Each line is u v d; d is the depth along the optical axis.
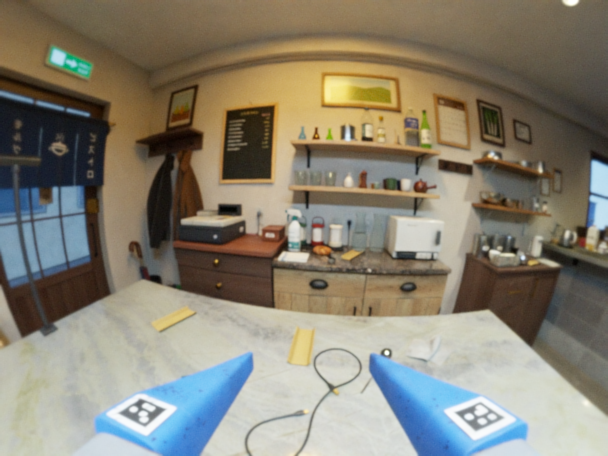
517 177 1.201
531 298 0.938
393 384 0.083
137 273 1.583
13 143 0.390
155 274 1.777
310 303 1.128
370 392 0.408
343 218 1.463
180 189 1.420
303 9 0.890
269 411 0.352
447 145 1.277
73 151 0.785
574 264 0.896
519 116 1.097
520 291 0.902
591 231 0.691
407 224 1.121
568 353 0.754
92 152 0.946
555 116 0.987
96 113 1.001
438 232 1.079
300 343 0.613
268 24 1.037
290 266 1.087
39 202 0.667
